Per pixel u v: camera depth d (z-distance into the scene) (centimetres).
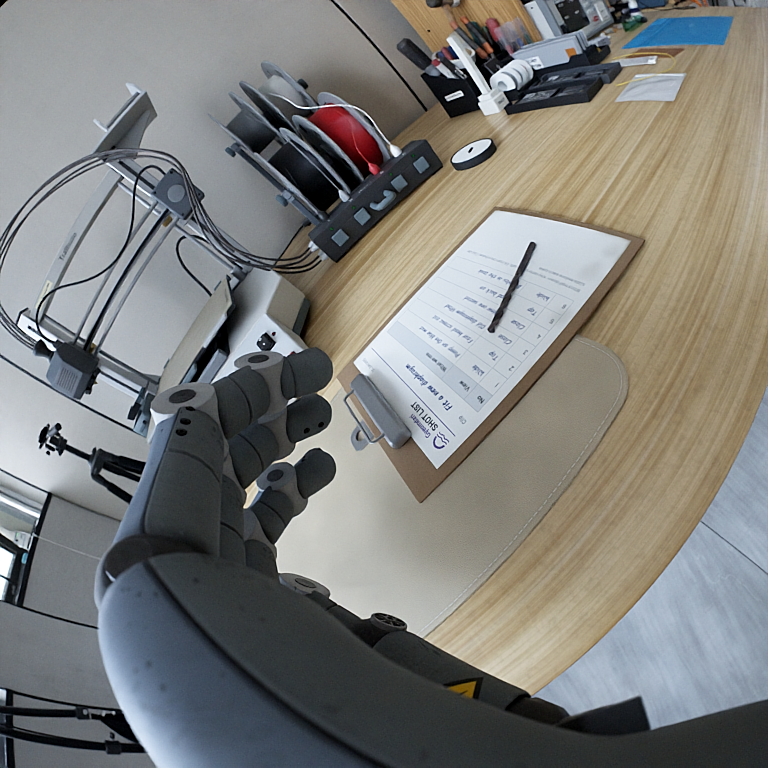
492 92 41.4
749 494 45.2
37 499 93.0
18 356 49.7
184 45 39.3
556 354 18.1
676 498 11.1
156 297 67.5
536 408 17.7
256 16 42.6
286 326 38.9
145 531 5.2
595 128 26.3
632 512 12.3
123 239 56.6
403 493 20.7
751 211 12.1
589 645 10.3
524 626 12.7
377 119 72.9
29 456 86.1
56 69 24.4
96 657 61.1
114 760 32.8
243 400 12.1
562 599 12.3
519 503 15.8
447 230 33.4
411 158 40.9
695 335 13.3
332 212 46.0
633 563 11.1
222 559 5.4
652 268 16.6
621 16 39.9
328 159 48.0
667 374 13.8
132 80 38.0
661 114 20.6
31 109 26.1
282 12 44.5
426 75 47.7
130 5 24.9
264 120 44.9
